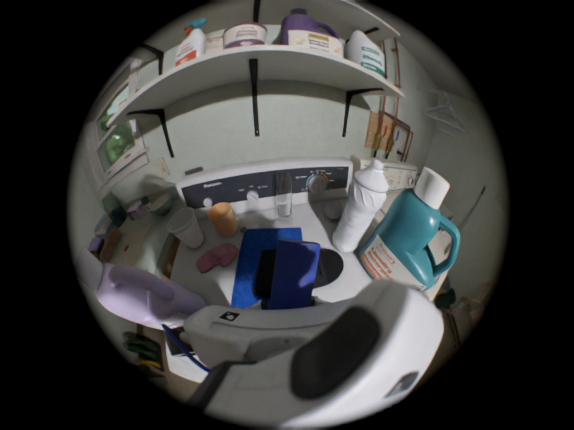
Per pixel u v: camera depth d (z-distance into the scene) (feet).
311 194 1.610
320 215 1.473
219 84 0.908
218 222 1.058
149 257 0.848
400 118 1.657
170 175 1.546
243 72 0.743
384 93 0.865
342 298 0.752
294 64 0.662
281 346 0.169
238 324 0.255
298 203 1.622
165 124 0.992
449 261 0.275
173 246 1.359
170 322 0.295
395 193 1.943
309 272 0.453
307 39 0.395
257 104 1.312
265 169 1.336
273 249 1.055
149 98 0.353
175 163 1.465
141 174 1.241
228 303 0.714
